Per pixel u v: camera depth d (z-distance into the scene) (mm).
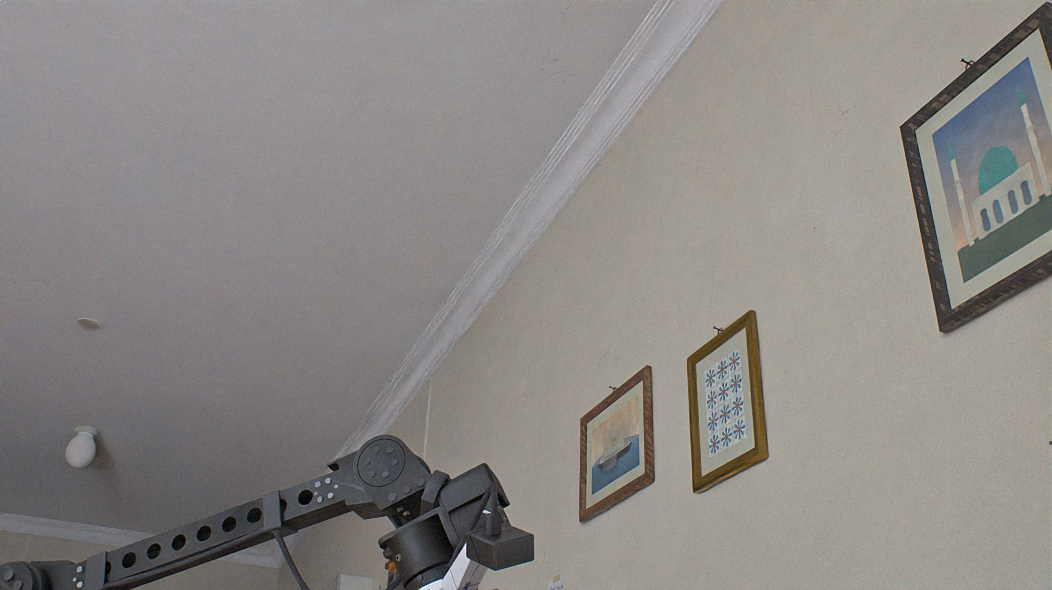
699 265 2202
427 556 869
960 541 1316
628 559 2205
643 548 2151
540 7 2548
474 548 795
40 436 5546
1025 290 1307
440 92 2854
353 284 3867
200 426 5300
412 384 4532
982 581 1266
